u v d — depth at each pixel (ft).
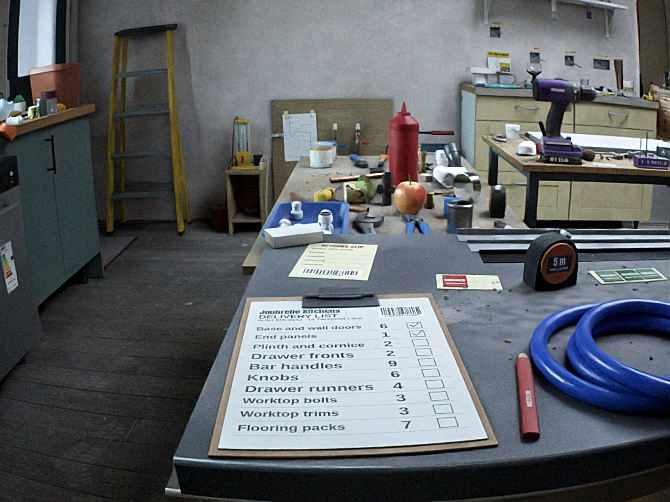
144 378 6.768
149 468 5.128
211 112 12.495
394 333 2.073
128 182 12.800
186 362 7.186
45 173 7.709
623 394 1.505
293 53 12.076
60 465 4.977
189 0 11.797
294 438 1.491
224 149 12.718
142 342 7.667
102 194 13.114
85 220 9.135
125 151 12.805
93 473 4.944
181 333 7.956
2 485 4.436
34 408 5.906
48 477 4.754
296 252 2.969
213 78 12.282
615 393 1.517
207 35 12.015
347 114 12.343
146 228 12.843
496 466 1.376
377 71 12.117
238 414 1.597
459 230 3.197
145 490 4.803
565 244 2.386
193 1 11.802
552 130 5.180
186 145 12.721
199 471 1.416
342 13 11.792
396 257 2.878
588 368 1.683
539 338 1.889
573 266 2.427
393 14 11.753
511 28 11.700
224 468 1.404
